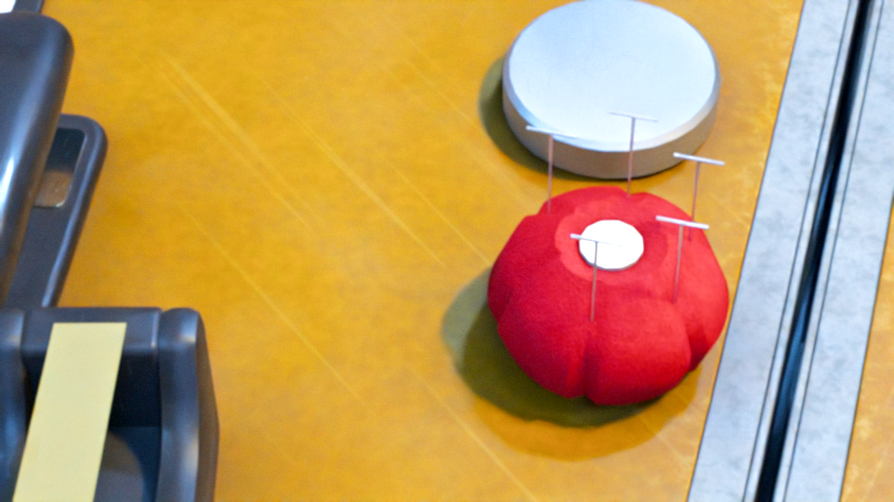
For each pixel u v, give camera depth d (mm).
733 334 627
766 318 631
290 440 603
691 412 608
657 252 596
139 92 697
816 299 636
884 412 607
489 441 602
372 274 644
